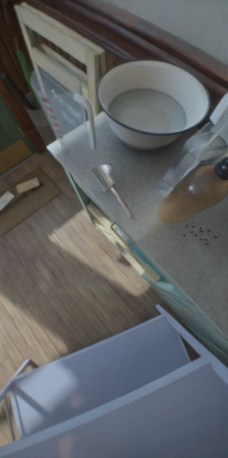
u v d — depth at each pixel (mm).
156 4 297
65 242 1097
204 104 282
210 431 378
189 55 300
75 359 737
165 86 345
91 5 373
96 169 331
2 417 788
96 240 1103
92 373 720
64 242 1097
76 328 933
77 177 339
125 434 377
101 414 395
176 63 328
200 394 405
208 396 403
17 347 897
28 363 854
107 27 386
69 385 704
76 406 678
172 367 729
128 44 386
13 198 1188
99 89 290
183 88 325
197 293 269
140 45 358
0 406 804
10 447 376
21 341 907
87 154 359
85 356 742
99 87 291
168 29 313
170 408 396
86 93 429
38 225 1135
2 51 701
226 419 386
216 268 282
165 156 359
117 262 1057
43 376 713
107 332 928
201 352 477
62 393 693
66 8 444
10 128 1017
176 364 733
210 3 242
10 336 914
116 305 975
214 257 288
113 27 375
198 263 285
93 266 1048
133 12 338
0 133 1002
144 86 356
